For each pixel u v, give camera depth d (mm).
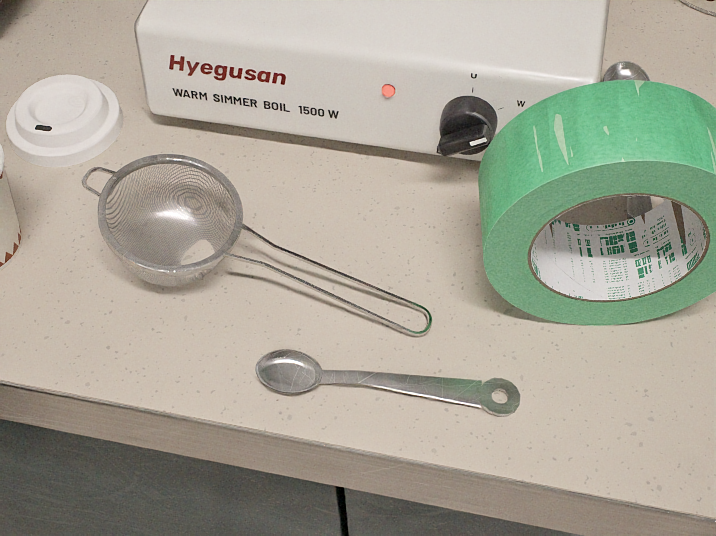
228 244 490
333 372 471
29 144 564
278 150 568
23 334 496
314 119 545
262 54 523
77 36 634
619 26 624
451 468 446
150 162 509
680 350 479
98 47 626
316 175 555
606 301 473
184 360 484
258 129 578
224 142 573
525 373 474
